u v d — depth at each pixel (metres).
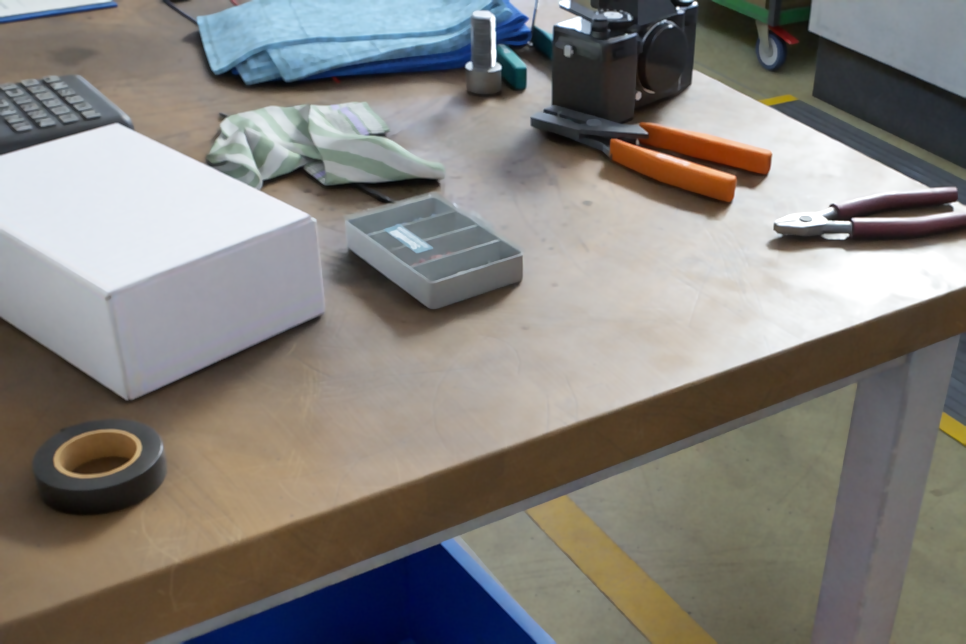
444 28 1.110
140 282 0.624
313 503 0.591
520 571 1.882
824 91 3.685
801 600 1.870
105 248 0.647
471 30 1.037
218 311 0.670
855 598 1.030
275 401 0.659
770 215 0.896
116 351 0.630
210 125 0.965
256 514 0.581
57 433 0.598
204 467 0.608
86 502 0.568
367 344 0.713
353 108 0.982
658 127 0.976
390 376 0.687
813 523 2.026
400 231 0.784
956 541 2.012
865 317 0.779
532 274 0.797
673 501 2.050
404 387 0.678
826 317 0.775
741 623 1.820
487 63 1.048
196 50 1.105
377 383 0.680
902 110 3.455
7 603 0.522
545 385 0.689
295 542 0.583
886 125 3.521
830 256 0.847
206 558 0.557
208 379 0.672
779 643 1.791
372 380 0.682
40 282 0.652
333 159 0.887
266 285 0.690
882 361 0.806
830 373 0.778
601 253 0.828
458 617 1.318
